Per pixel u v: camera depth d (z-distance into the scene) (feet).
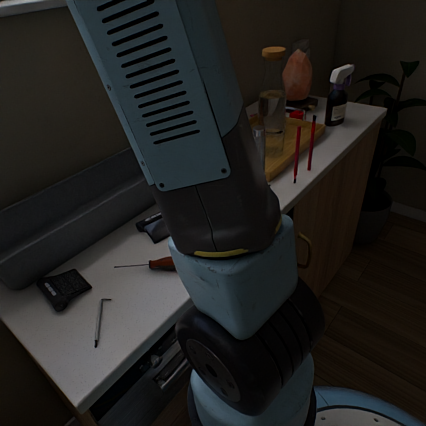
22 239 2.622
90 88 2.822
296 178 3.062
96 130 2.998
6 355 3.074
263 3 4.161
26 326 2.011
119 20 0.710
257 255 0.979
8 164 2.532
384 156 5.543
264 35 4.395
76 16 0.729
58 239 2.275
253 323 1.052
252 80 4.528
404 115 5.960
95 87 2.853
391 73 5.762
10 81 2.357
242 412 1.228
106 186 3.056
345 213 4.432
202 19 0.713
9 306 2.140
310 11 5.056
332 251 4.593
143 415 2.194
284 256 1.080
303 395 1.369
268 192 1.072
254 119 4.028
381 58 5.745
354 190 4.384
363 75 6.060
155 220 2.633
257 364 1.088
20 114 2.478
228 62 0.882
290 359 1.184
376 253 6.092
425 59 5.361
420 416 3.987
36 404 3.550
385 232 6.506
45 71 2.509
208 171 0.856
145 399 2.145
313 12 5.132
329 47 5.941
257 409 1.126
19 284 2.197
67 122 2.770
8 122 2.435
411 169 6.345
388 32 5.496
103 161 2.960
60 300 2.047
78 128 2.862
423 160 6.131
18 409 3.390
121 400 1.945
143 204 2.776
